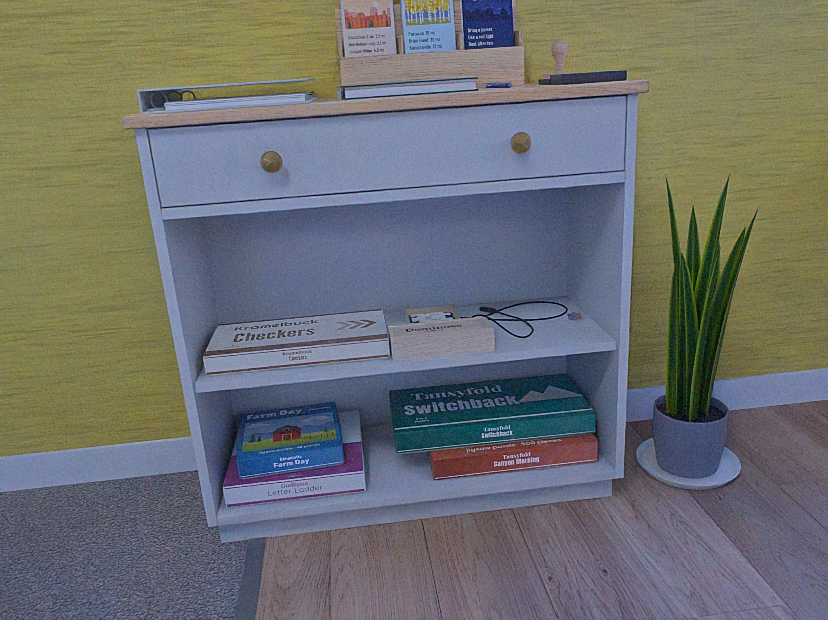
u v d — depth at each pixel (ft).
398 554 4.204
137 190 4.633
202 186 3.621
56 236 4.669
